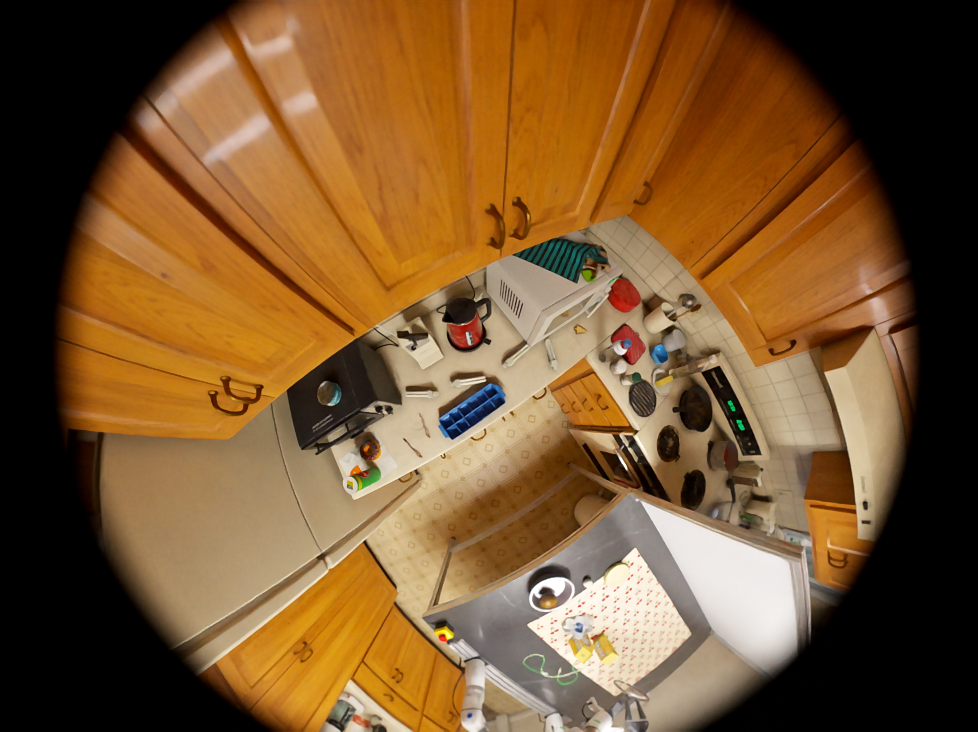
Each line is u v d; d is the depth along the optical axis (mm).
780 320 225
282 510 332
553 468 1461
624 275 987
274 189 95
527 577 562
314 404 552
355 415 549
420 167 171
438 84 94
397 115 107
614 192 383
